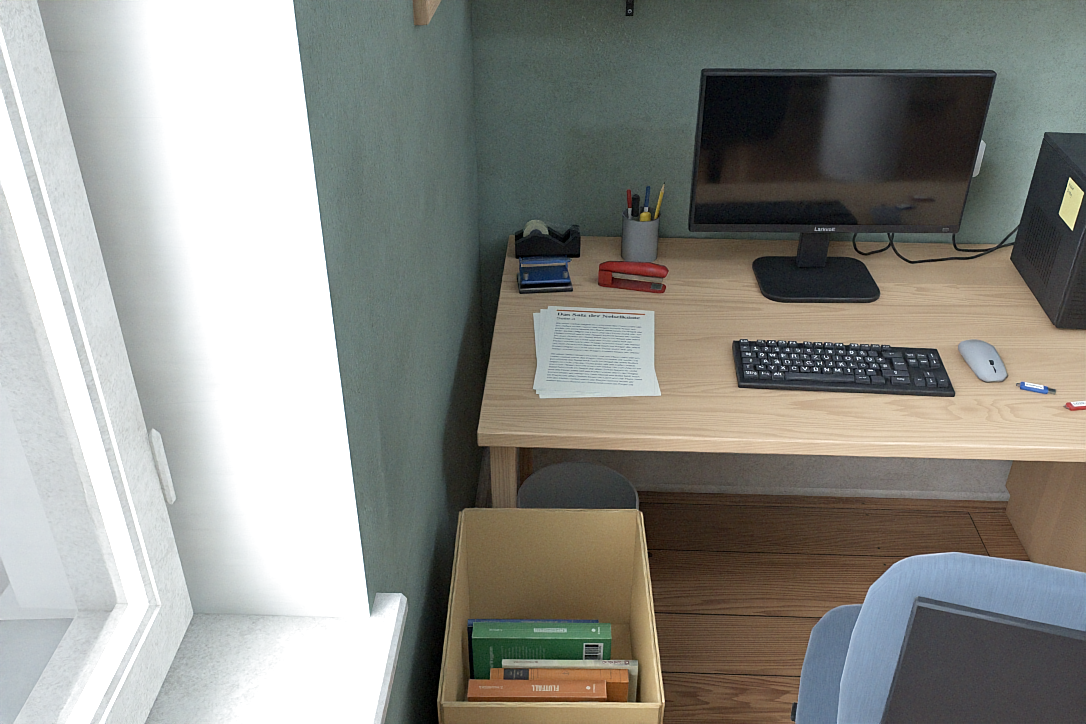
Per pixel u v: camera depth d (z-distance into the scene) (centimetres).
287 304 95.0
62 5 81.0
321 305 94.9
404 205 133.2
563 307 200.6
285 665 110.9
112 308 90.1
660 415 170.2
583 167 223.6
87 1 80.8
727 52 209.0
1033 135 215.9
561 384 177.4
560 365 182.6
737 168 196.5
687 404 172.9
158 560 101.4
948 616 105.2
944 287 209.1
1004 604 103.7
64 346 84.9
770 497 266.9
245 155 87.2
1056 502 232.3
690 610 232.9
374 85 112.3
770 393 175.9
